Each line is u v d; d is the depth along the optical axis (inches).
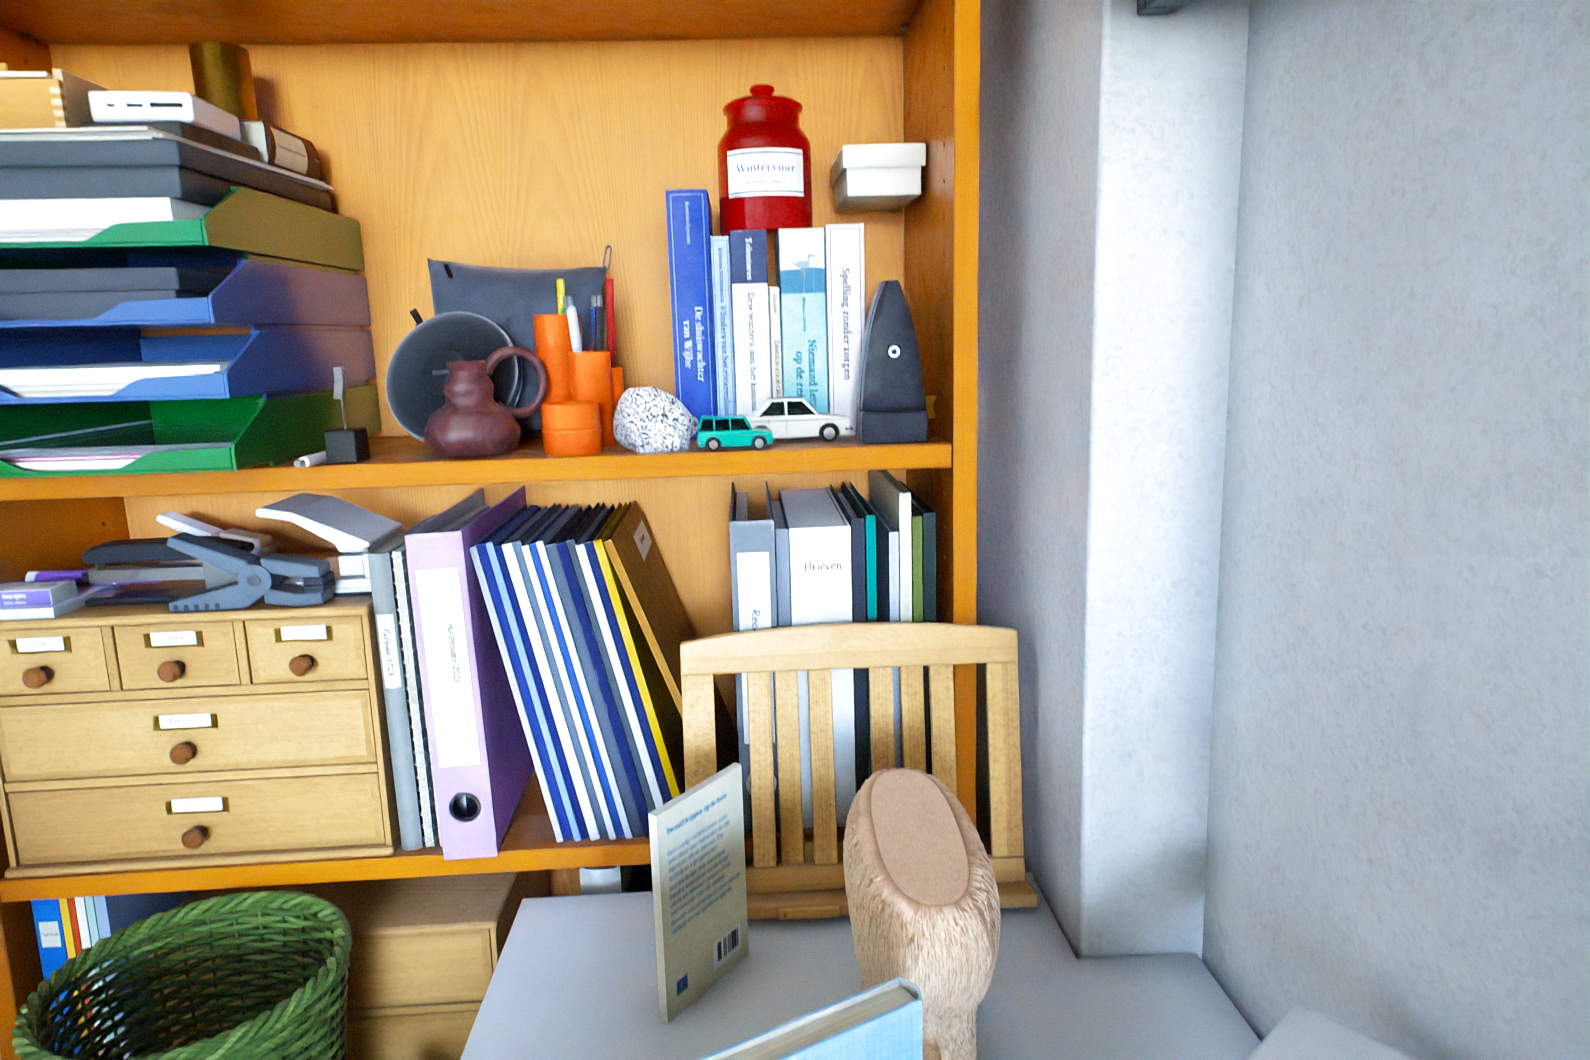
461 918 40.36
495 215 45.29
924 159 39.71
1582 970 18.83
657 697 40.46
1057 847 36.64
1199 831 33.91
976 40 34.47
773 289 40.09
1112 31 29.20
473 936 40.39
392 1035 41.00
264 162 38.68
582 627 38.21
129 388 32.78
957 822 28.79
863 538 38.22
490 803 38.42
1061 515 34.61
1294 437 27.59
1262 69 28.65
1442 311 21.71
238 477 36.19
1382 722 24.28
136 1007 36.72
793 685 38.27
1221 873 33.00
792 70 44.72
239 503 47.13
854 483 48.19
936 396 39.88
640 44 44.26
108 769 38.29
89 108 34.25
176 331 45.63
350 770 38.72
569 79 44.40
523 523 42.56
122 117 33.50
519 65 44.21
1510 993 20.63
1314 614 26.95
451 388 37.15
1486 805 21.01
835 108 45.08
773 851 37.86
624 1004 32.73
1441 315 21.74
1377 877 24.76
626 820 39.71
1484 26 20.33
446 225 45.28
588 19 41.13
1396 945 24.16
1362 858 25.33
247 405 46.15
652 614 39.92
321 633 37.66
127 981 36.40
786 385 40.80
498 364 40.04
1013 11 38.34
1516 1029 20.53
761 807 37.80
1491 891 21.00
